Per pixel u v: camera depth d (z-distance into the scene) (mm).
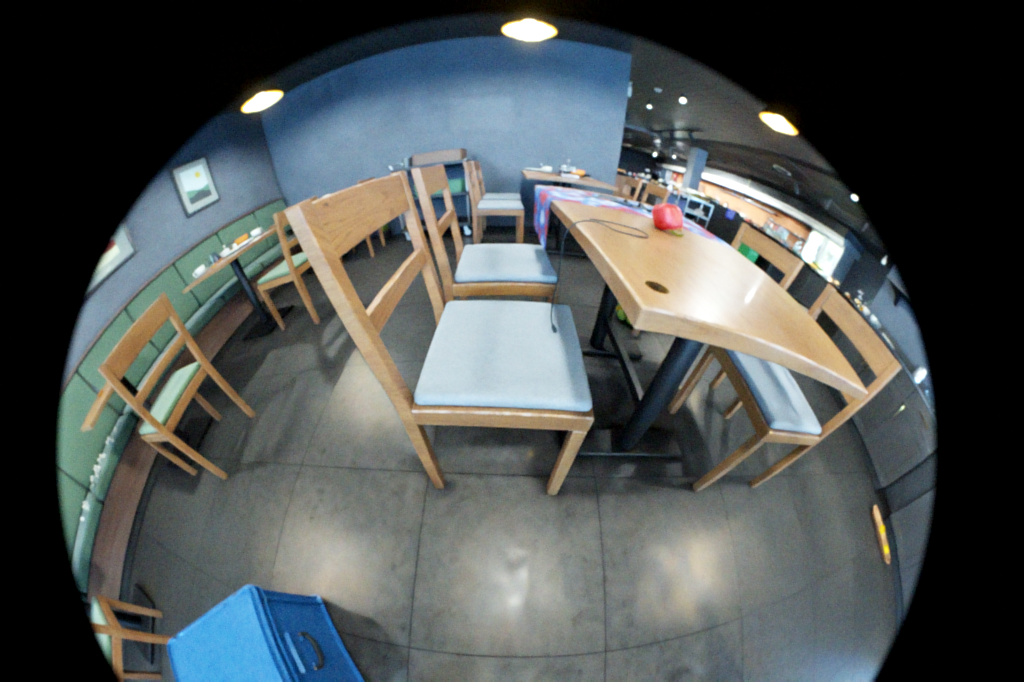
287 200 1821
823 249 2087
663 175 8220
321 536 827
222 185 862
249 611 410
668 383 650
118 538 500
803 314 324
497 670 630
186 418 1172
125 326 546
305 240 223
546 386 534
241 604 415
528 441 1016
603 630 678
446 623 703
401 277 477
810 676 378
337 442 1026
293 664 403
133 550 622
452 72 829
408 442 1020
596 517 865
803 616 549
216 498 877
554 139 1556
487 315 669
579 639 670
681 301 232
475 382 541
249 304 1632
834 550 657
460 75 872
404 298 1607
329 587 738
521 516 873
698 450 990
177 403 635
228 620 386
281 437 1047
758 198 3524
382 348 422
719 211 3200
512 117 1356
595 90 926
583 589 748
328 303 1690
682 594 709
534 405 527
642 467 955
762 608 624
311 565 771
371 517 869
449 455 990
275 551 784
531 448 1001
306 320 1588
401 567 787
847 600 489
